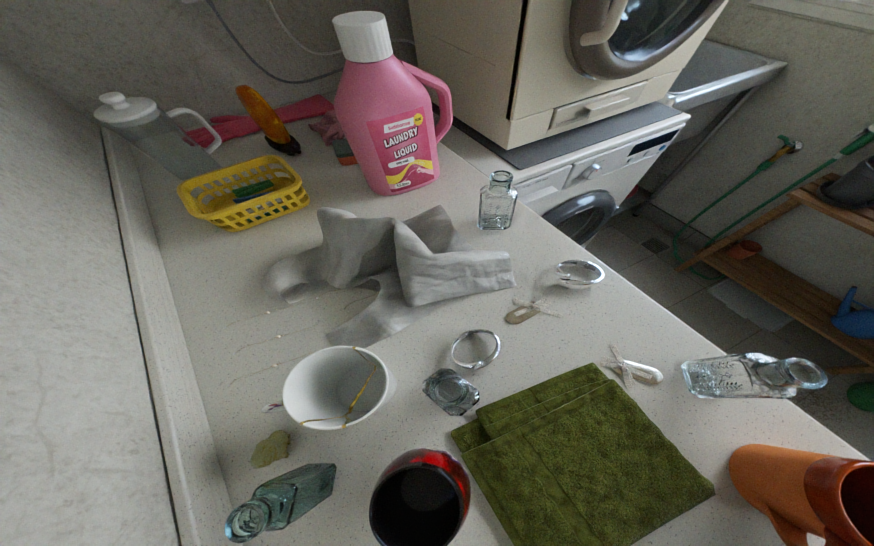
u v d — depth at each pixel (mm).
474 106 655
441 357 380
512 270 451
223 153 645
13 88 471
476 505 296
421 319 411
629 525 272
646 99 730
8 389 225
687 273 1438
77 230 389
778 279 1218
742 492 288
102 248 406
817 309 1140
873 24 757
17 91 475
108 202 487
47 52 525
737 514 286
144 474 266
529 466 300
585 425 318
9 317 257
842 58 824
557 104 605
